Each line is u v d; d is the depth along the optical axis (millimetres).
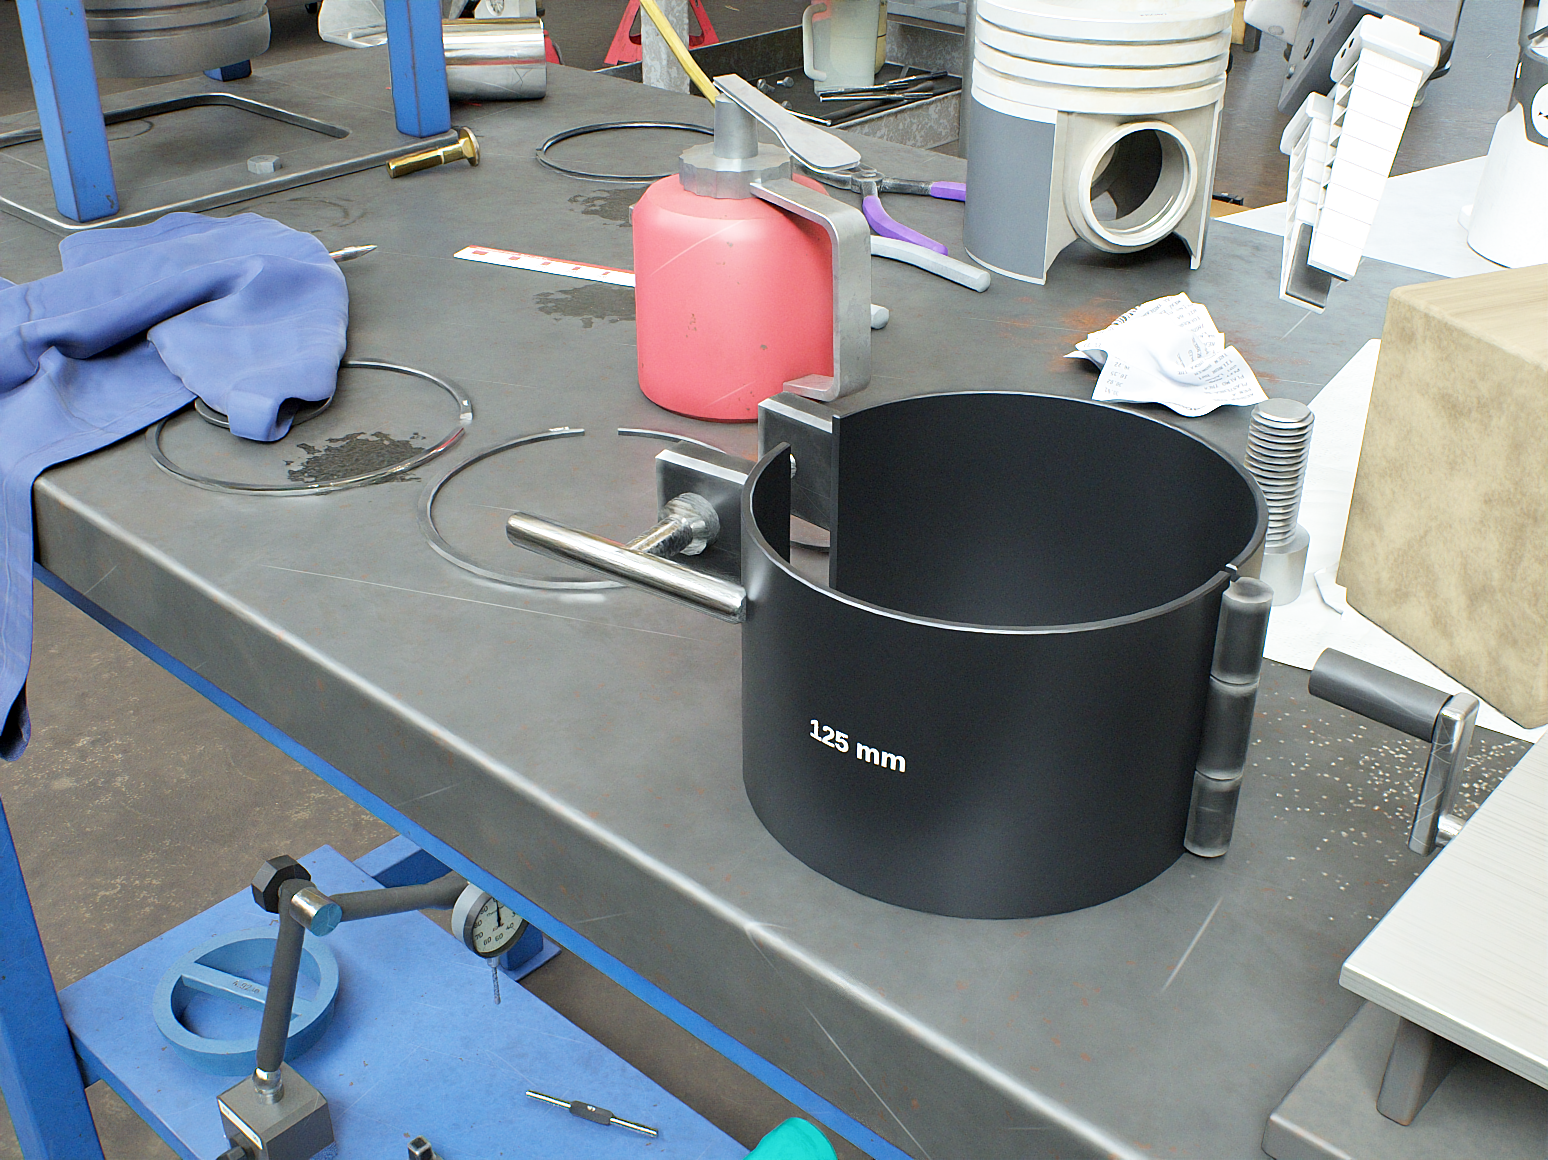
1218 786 430
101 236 873
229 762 1936
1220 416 696
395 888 1133
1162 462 489
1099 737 402
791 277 660
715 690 516
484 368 735
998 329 780
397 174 982
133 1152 1438
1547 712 493
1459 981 315
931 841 416
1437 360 498
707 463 473
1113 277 844
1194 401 707
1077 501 513
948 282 835
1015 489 518
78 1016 1275
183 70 959
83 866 1771
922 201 952
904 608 534
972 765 402
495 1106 1203
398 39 1008
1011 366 741
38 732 1984
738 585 440
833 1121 535
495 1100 1208
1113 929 422
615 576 455
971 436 509
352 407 698
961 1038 389
